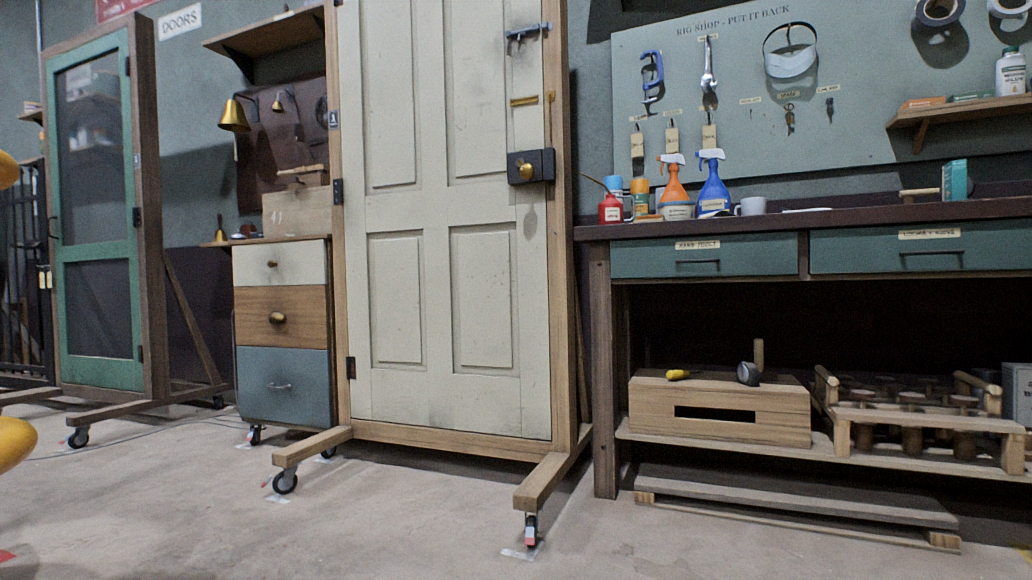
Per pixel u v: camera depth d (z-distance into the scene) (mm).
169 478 1753
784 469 1694
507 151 1563
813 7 1606
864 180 1582
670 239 1382
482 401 1619
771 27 1657
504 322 1582
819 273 1238
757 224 1279
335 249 1846
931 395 1434
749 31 1685
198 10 2871
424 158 1674
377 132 1756
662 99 1810
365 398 1815
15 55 3761
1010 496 1448
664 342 1852
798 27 1625
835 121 1593
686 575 1113
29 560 1240
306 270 1897
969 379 1297
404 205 1714
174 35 2971
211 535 1345
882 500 1289
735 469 1706
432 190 1666
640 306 1883
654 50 1779
